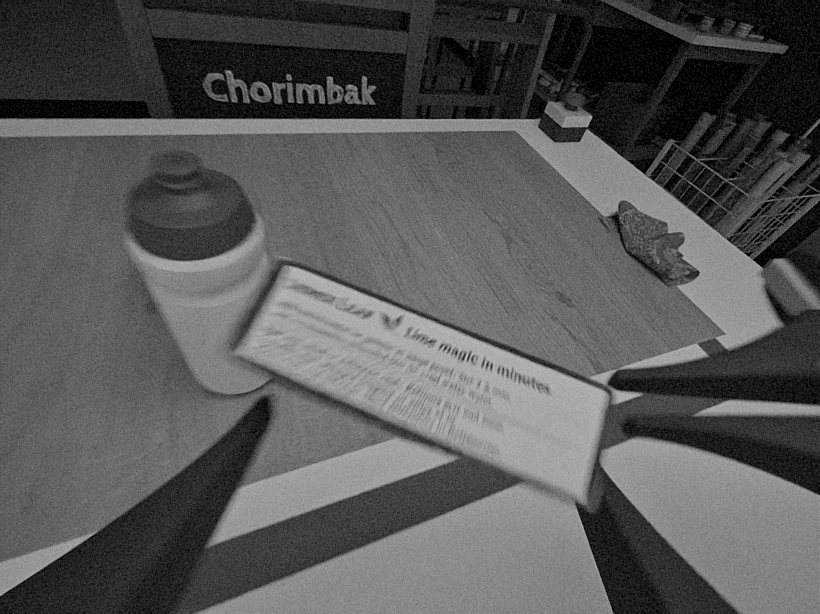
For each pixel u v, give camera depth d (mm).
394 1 845
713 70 2317
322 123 676
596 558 87
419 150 669
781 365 119
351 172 588
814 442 104
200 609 241
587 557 297
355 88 939
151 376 330
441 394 84
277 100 894
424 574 272
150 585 62
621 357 436
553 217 602
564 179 690
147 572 62
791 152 1944
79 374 321
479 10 1354
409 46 915
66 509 261
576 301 484
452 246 514
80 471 277
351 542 277
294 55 849
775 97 2075
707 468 365
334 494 296
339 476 305
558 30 3322
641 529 80
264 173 549
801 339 125
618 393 404
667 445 373
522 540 297
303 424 326
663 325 483
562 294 488
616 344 448
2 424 288
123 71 2485
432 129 734
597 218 623
